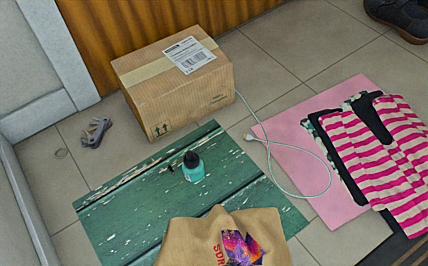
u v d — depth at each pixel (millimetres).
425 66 1023
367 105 925
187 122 966
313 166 864
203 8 1071
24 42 853
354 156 835
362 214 789
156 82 882
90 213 847
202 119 985
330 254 746
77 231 827
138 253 781
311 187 833
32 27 822
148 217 828
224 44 1156
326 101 977
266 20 1207
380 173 816
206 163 899
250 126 956
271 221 768
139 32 998
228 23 1164
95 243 803
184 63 911
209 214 780
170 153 926
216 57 913
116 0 903
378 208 759
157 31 1029
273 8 1241
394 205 776
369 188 789
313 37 1136
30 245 702
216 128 959
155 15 993
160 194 860
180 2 1013
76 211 854
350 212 790
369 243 752
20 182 850
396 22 1096
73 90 984
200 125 973
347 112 910
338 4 1221
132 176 896
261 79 1052
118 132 985
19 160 960
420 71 1014
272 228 755
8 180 814
